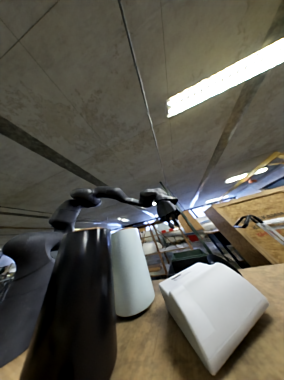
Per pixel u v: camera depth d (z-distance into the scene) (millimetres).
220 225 1506
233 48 970
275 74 1234
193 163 2577
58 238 392
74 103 1085
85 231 189
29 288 272
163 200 467
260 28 900
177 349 121
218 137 1960
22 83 901
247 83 1250
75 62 857
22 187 2082
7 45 738
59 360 94
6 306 242
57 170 1874
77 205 505
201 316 119
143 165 2232
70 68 879
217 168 3080
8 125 1141
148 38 827
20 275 284
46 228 4999
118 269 240
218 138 1983
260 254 995
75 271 143
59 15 682
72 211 473
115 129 1419
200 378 94
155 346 130
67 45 782
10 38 718
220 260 230
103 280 153
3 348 202
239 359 100
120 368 115
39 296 275
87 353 102
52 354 96
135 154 1901
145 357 120
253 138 2192
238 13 811
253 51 1019
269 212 1158
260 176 4609
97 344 109
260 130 2025
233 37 912
